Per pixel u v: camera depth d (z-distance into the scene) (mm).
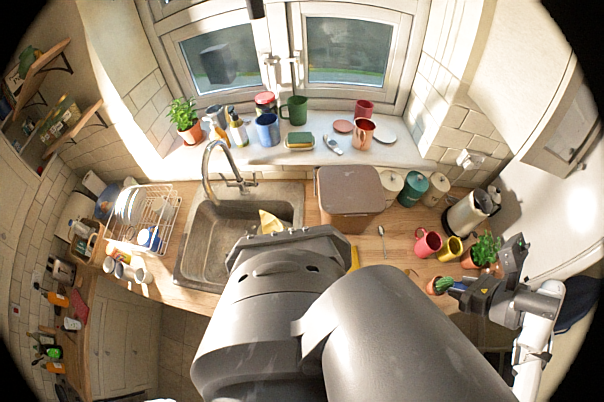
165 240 774
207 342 54
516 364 130
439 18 327
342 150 726
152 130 699
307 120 838
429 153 658
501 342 684
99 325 648
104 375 500
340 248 171
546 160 193
